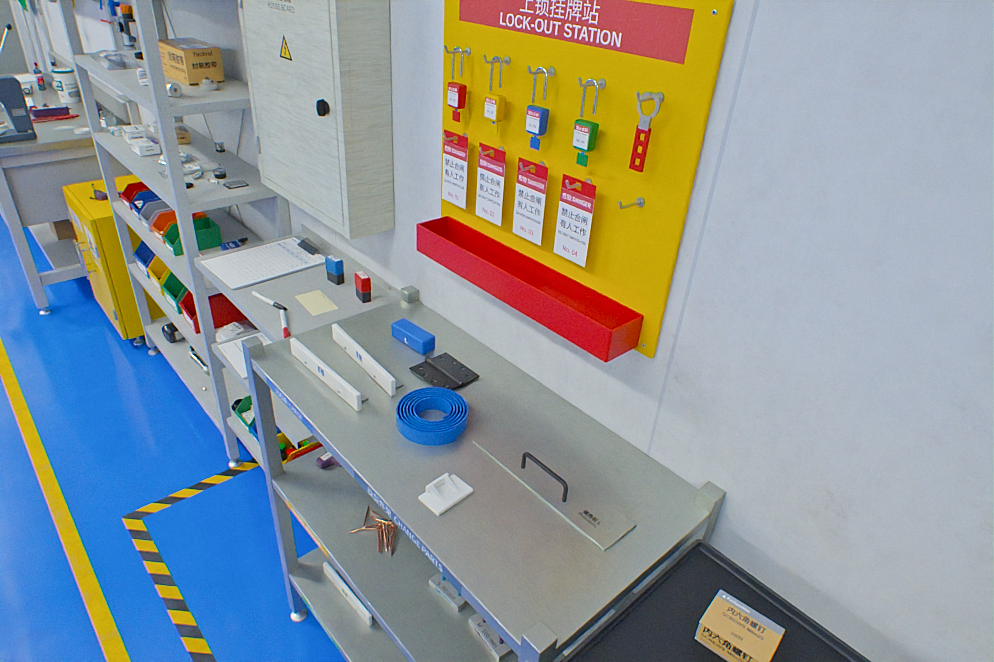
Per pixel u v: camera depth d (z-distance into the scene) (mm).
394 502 1045
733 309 955
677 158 933
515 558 965
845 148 768
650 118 915
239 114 2144
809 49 763
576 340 1089
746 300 934
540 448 1171
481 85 1196
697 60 862
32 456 2349
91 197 2794
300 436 1664
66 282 3481
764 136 838
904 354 790
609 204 1055
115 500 2200
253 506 2219
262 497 2257
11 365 2815
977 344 726
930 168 708
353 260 1836
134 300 2882
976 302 714
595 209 1081
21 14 4393
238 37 1963
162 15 2399
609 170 1033
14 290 3374
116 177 3061
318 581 1729
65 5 2190
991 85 644
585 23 978
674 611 915
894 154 730
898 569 883
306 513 1471
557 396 1319
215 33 2087
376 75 1395
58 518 2116
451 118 1293
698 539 1015
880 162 744
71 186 2926
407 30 1329
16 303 3263
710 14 829
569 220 1099
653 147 958
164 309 2421
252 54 1624
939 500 812
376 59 1379
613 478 1124
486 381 1348
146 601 1880
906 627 900
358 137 1432
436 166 1401
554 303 1102
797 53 775
